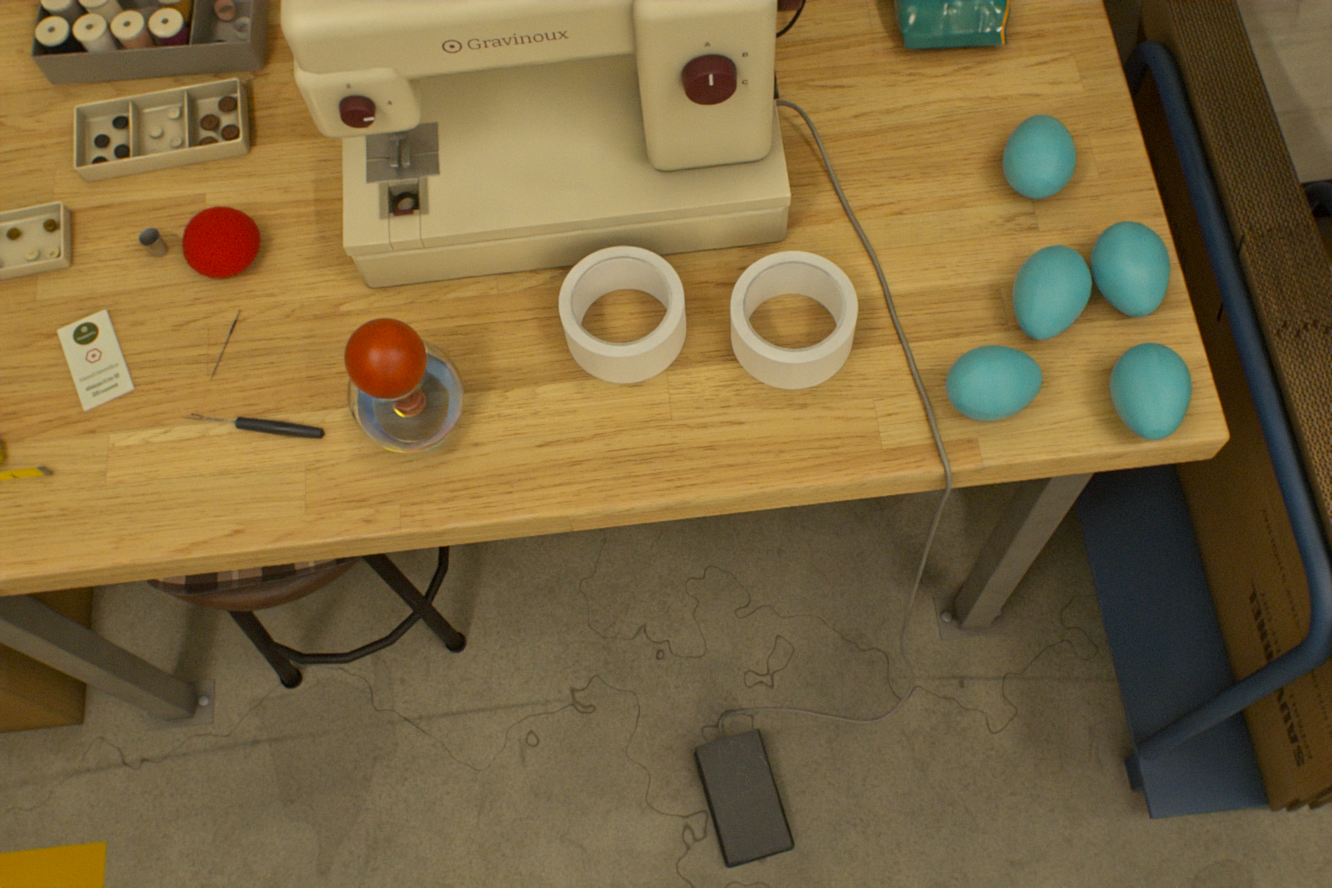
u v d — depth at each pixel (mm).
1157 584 1687
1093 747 1671
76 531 1043
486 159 1072
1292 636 1304
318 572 1328
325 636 1777
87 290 1129
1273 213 1215
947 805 1653
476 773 1697
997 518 1795
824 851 1639
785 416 1051
